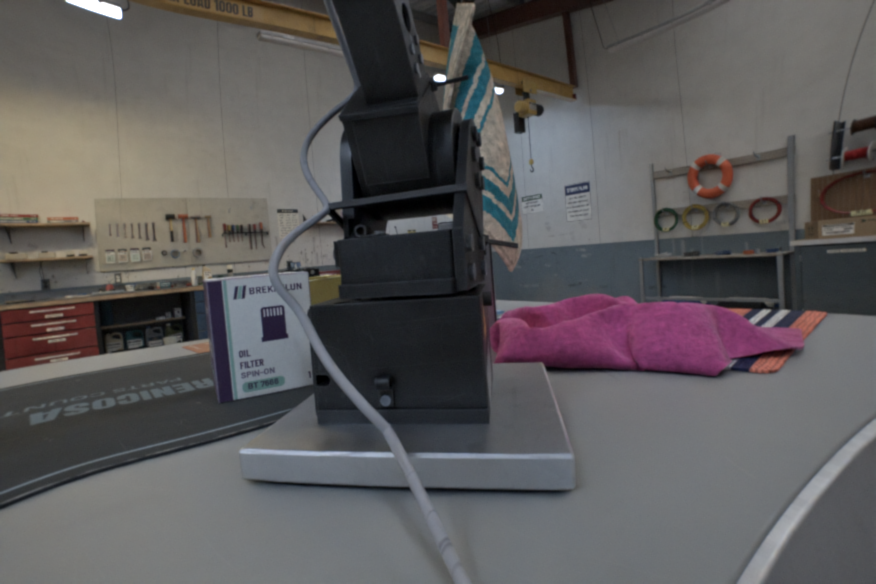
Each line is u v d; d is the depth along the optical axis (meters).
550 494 0.193
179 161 5.331
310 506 0.199
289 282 0.381
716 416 0.253
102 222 4.809
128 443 0.278
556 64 6.441
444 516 0.183
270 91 6.018
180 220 5.312
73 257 4.444
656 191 5.488
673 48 5.114
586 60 6.052
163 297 5.178
